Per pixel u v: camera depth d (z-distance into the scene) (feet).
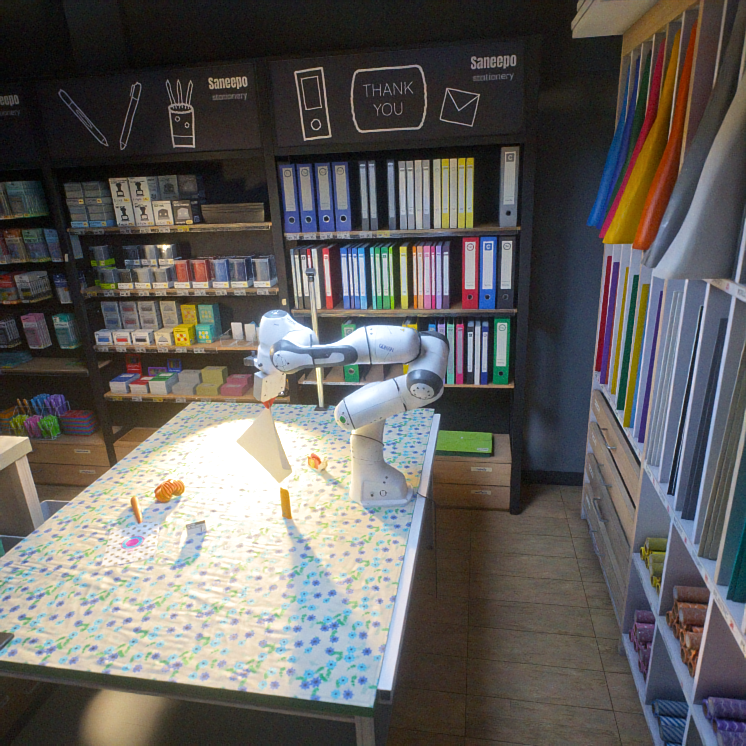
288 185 9.029
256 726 5.757
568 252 9.696
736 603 4.252
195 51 9.529
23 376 12.081
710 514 4.578
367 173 8.881
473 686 6.959
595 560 9.041
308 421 8.519
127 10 9.492
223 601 4.994
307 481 6.867
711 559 4.717
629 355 7.269
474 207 9.618
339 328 10.772
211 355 11.140
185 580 5.277
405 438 7.839
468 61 7.989
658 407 5.934
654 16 6.259
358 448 6.194
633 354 6.702
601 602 8.179
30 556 5.723
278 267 9.470
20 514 6.544
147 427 11.982
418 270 9.193
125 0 9.444
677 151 5.459
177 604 4.984
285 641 4.535
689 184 4.617
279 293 9.624
